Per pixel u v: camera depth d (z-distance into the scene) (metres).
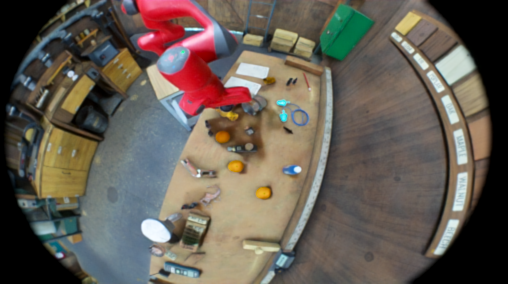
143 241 0.928
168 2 0.161
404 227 0.107
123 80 1.361
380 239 0.139
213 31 0.229
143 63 1.719
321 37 0.657
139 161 1.261
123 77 1.333
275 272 0.283
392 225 0.138
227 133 0.504
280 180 0.509
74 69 0.637
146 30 2.036
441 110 0.101
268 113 0.596
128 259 0.735
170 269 0.288
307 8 1.215
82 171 0.954
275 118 0.591
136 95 1.508
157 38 0.460
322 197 0.453
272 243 0.406
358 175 0.333
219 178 0.492
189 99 0.339
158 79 0.780
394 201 0.173
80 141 0.910
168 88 0.762
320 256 0.254
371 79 0.367
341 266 0.161
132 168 1.224
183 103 0.348
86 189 0.999
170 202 0.439
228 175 0.498
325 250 0.259
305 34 1.785
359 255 0.150
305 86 0.674
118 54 1.036
